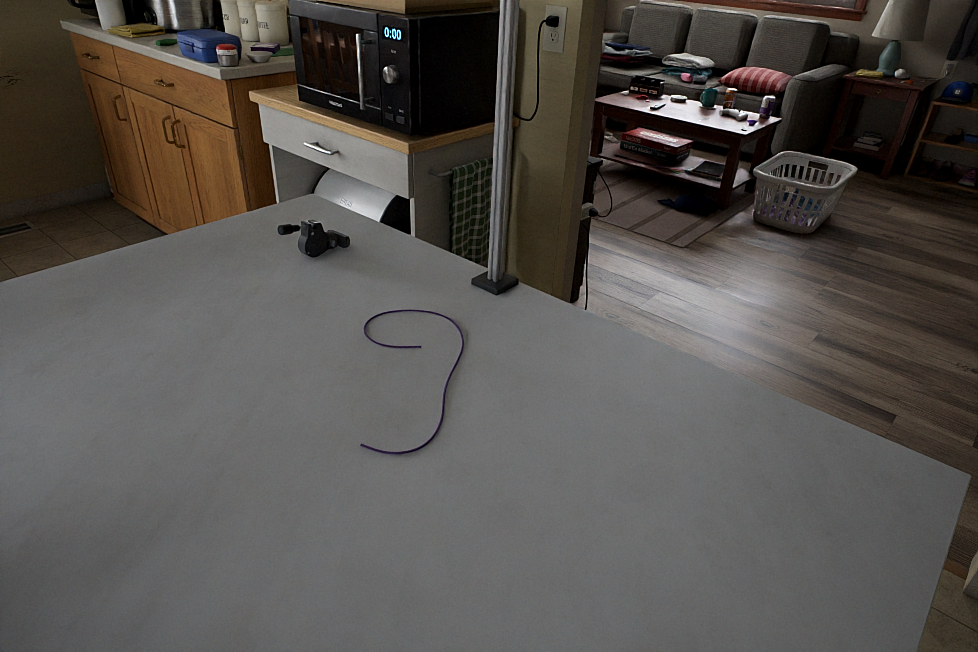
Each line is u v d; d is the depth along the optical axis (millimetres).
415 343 970
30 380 853
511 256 2198
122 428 783
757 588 631
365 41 1609
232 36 2128
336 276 1139
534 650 566
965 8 4160
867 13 4512
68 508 675
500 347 971
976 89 4273
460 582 621
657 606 609
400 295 1092
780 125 4276
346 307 1050
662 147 4073
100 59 2662
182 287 1081
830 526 702
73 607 581
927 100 4403
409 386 879
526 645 570
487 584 621
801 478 763
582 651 567
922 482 767
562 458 773
